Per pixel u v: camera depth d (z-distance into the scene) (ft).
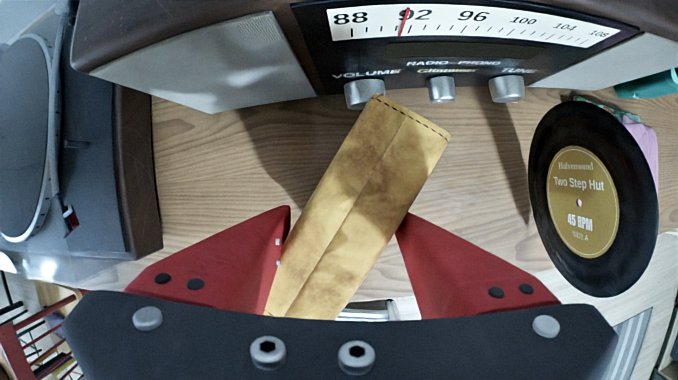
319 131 0.953
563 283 3.636
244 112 0.963
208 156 0.982
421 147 0.375
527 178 0.921
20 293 4.470
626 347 3.610
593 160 0.549
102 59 0.351
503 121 0.912
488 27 0.411
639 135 0.807
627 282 0.447
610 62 0.487
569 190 0.674
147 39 0.344
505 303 0.190
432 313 0.260
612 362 3.653
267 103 0.870
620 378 3.665
